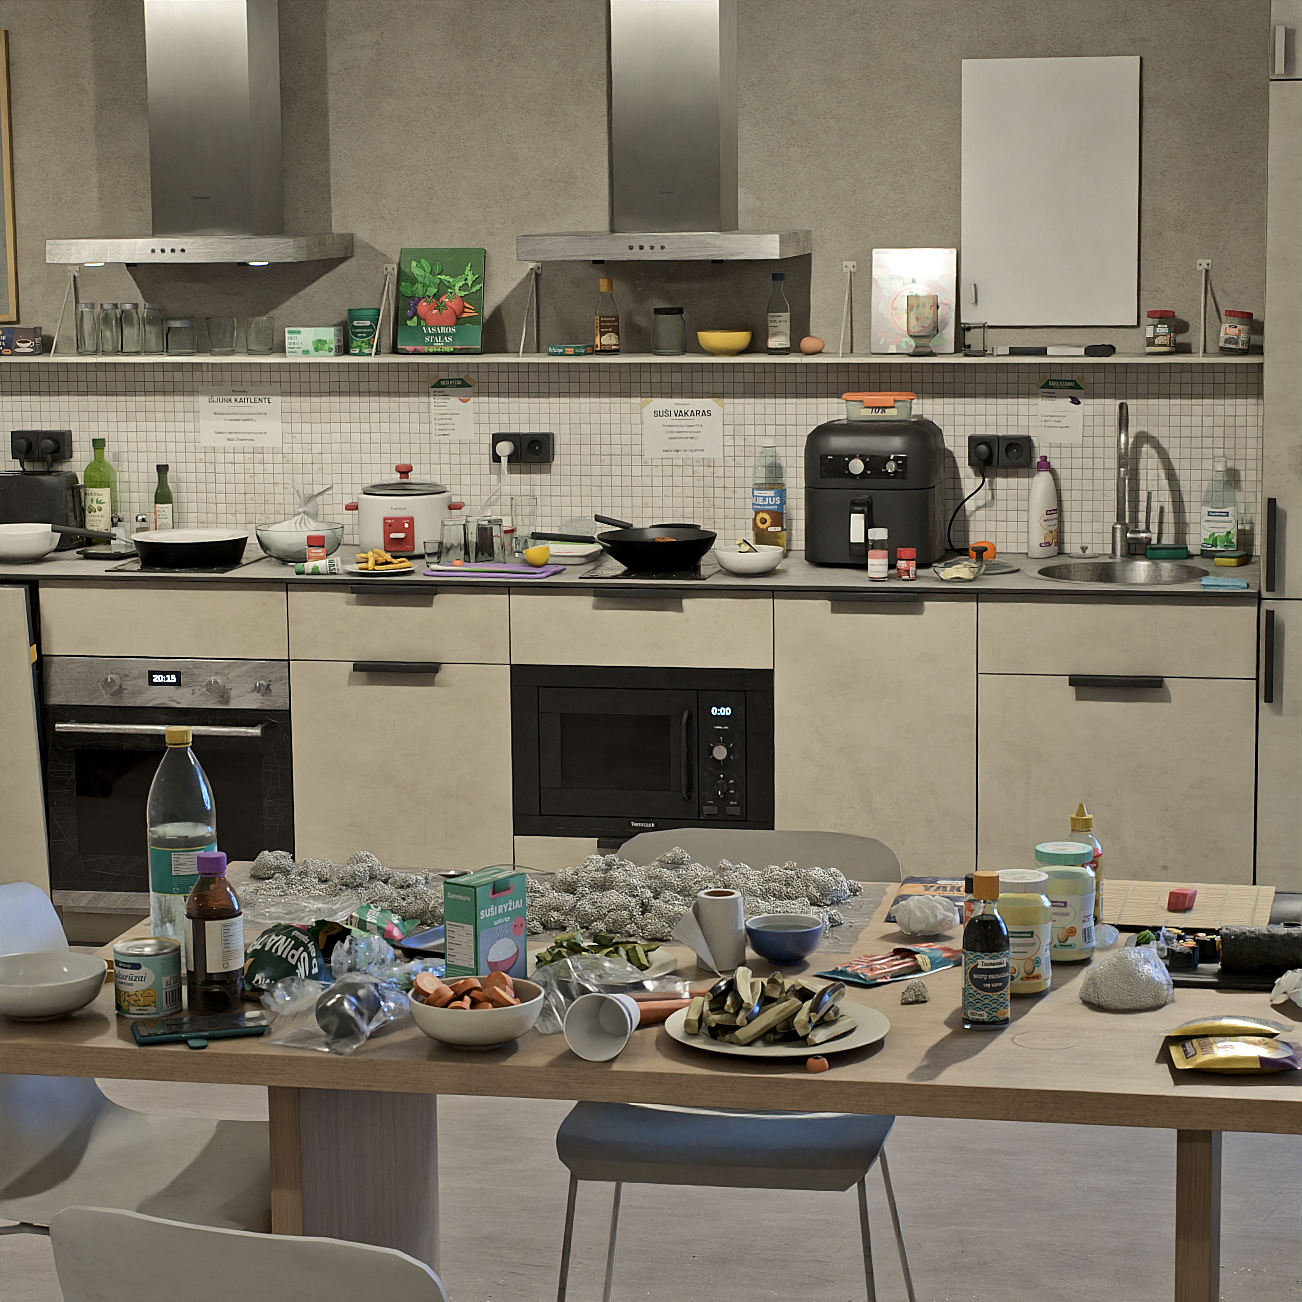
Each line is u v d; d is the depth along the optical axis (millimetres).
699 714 7098
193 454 7869
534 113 7582
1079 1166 5804
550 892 4531
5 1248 5429
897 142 7423
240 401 7822
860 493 7203
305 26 7661
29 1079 4489
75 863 7450
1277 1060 3674
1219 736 6878
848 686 7024
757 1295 5161
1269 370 6744
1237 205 7291
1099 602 6887
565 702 7155
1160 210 7327
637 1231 5478
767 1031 3814
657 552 7143
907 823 7043
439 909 4475
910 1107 3683
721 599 7051
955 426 7486
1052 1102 3649
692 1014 3854
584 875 4641
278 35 7675
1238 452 7365
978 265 7408
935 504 7257
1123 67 7277
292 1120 4043
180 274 7815
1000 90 7339
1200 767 6896
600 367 7633
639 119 7292
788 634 7033
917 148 7416
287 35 7673
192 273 7808
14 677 7337
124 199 7815
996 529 7503
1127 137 7298
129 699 7363
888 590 6951
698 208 7295
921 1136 5994
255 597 7266
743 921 4216
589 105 7553
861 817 7061
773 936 4192
